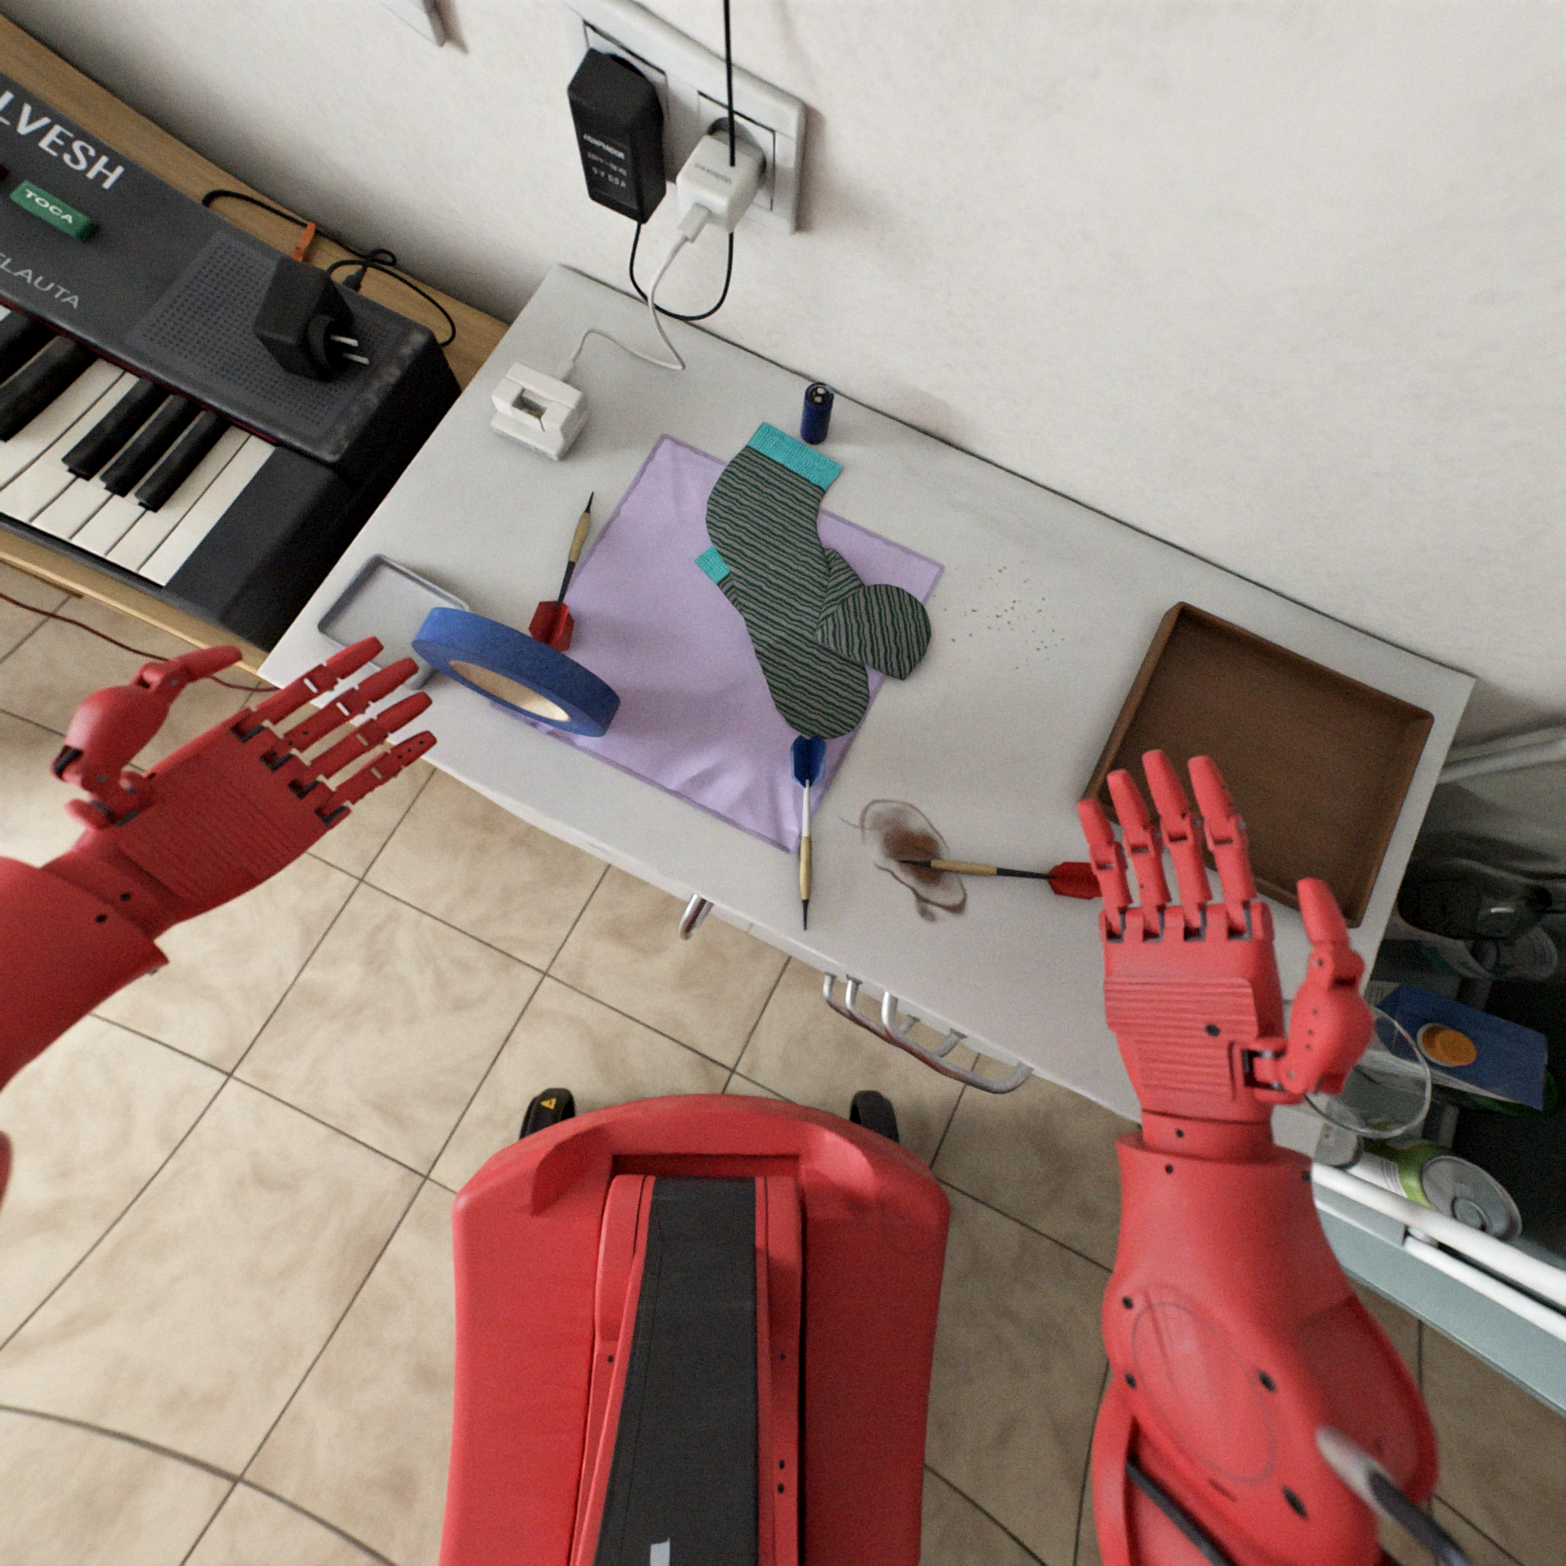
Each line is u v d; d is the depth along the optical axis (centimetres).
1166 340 51.2
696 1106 101.5
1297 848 60.8
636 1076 130.3
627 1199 87.1
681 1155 100.4
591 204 63.1
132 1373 120.1
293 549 64.7
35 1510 118.1
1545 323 44.1
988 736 62.2
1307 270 44.7
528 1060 130.1
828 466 66.6
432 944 133.5
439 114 63.2
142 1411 119.4
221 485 65.0
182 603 62.0
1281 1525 32.8
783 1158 100.9
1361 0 37.8
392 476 71.3
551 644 59.9
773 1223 85.5
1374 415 50.0
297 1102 127.2
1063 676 63.7
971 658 63.6
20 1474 118.7
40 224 66.9
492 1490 86.0
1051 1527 120.5
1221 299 47.5
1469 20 37.7
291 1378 119.9
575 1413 87.3
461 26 56.6
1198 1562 35.7
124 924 37.5
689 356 68.6
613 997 132.9
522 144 61.4
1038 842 60.5
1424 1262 85.6
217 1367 120.1
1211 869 60.3
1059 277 50.7
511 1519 85.6
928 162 48.1
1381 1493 30.8
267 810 44.0
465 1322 88.7
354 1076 128.4
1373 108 39.6
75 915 36.4
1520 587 57.2
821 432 65.8
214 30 70.2
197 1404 119.4
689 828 59.5
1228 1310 34.0
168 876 40.6
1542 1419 127.9
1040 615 64.8
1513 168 40.2
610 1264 82.6
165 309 66.2
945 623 64.2
